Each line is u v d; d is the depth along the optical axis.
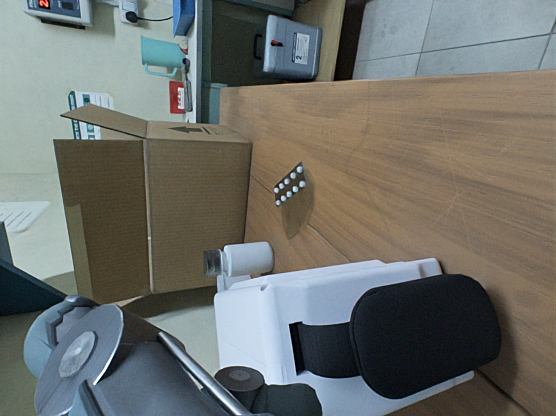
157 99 1.633
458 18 0.938
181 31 1.277
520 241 0.148
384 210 0.237
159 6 1.489
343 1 1.239
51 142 1.519
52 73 1.424
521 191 0.147
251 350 0.157
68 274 0.752
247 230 0.603
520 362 0.150
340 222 0.294
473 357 0.130
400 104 0.218
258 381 0.091
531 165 0.143
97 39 1.443
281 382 0.130
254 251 0.456
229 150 0.537
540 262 0.141
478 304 0.142
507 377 0.156
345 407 0.133
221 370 0.097
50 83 1.434
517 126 0.148
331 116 0.303
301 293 0.144
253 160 0.550
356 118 0.265
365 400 0.137
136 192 0.502
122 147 0.465
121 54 1.500
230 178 0.559
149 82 1.590
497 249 0.159
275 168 0.450
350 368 0.117
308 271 0.193
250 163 0.563
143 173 0.497
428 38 1.043
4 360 0.508
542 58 0.742
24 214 1.055
